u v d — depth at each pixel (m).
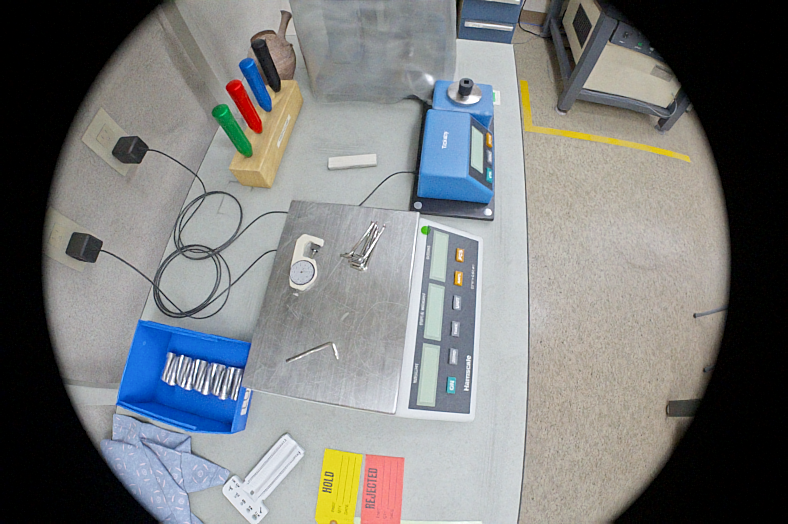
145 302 0.549
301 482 0.432
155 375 0.481
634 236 1.450
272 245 0.575
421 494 0.419
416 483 0.425
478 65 0.726
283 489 0.429
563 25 1.913
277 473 0.429
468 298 0.469
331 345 0.391
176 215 0.646
